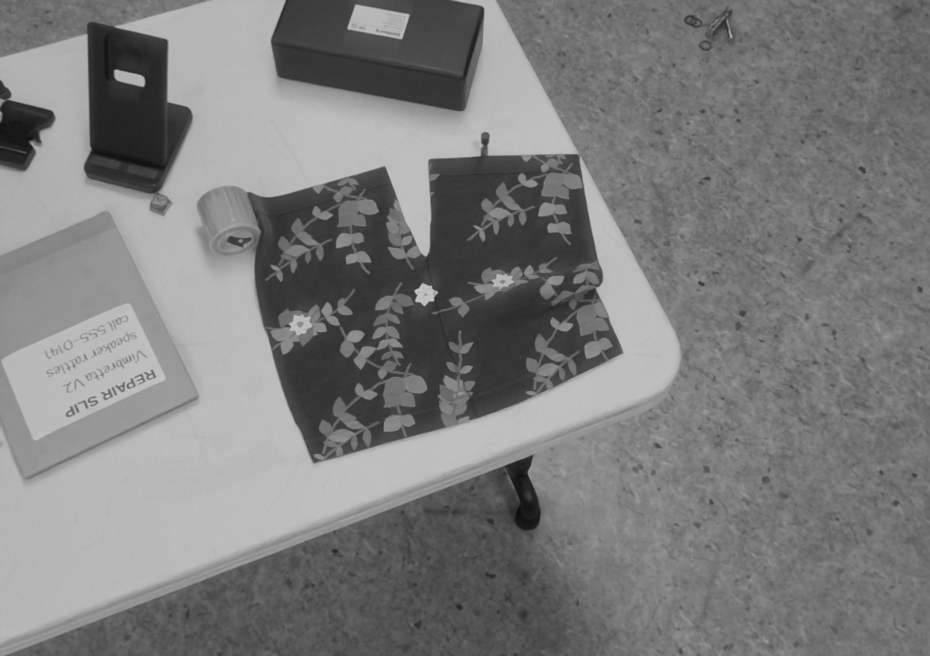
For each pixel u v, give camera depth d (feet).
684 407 5.613
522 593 5.154
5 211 3.640
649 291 3.589
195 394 3.324
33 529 3.161
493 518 5.314
